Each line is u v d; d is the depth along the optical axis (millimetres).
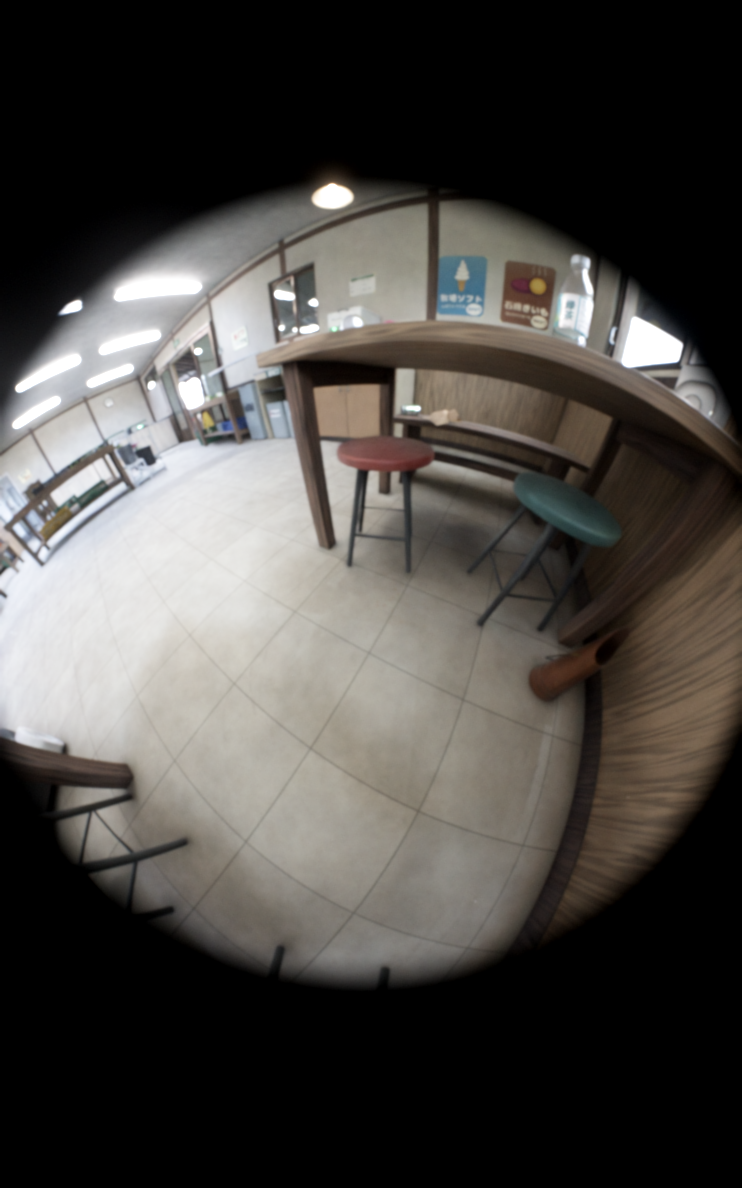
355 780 390
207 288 1124
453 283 804
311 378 450
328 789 376
